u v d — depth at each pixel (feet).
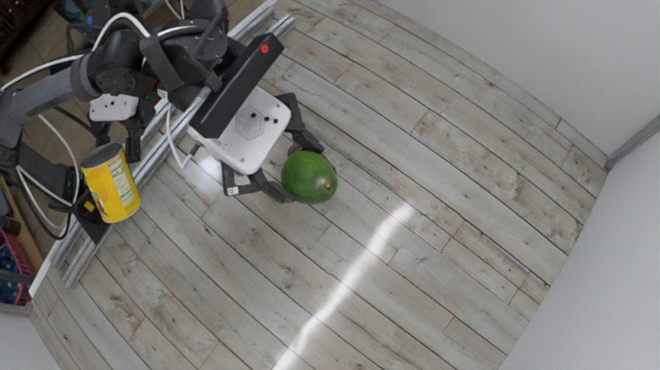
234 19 6.018
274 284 2.468
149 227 2.552
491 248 2.523
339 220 2.564
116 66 1.053
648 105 1.983
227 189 1.474
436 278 2.479
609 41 1.842
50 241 5.089
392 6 2.960
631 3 1.493
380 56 2.865
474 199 2.599
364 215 2.571
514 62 2.634
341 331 2.404
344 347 2.381
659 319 1.089
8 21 5.447
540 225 2.559
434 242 2.532
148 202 2.596
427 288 2.465
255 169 1.471
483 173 2.642
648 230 1.551
